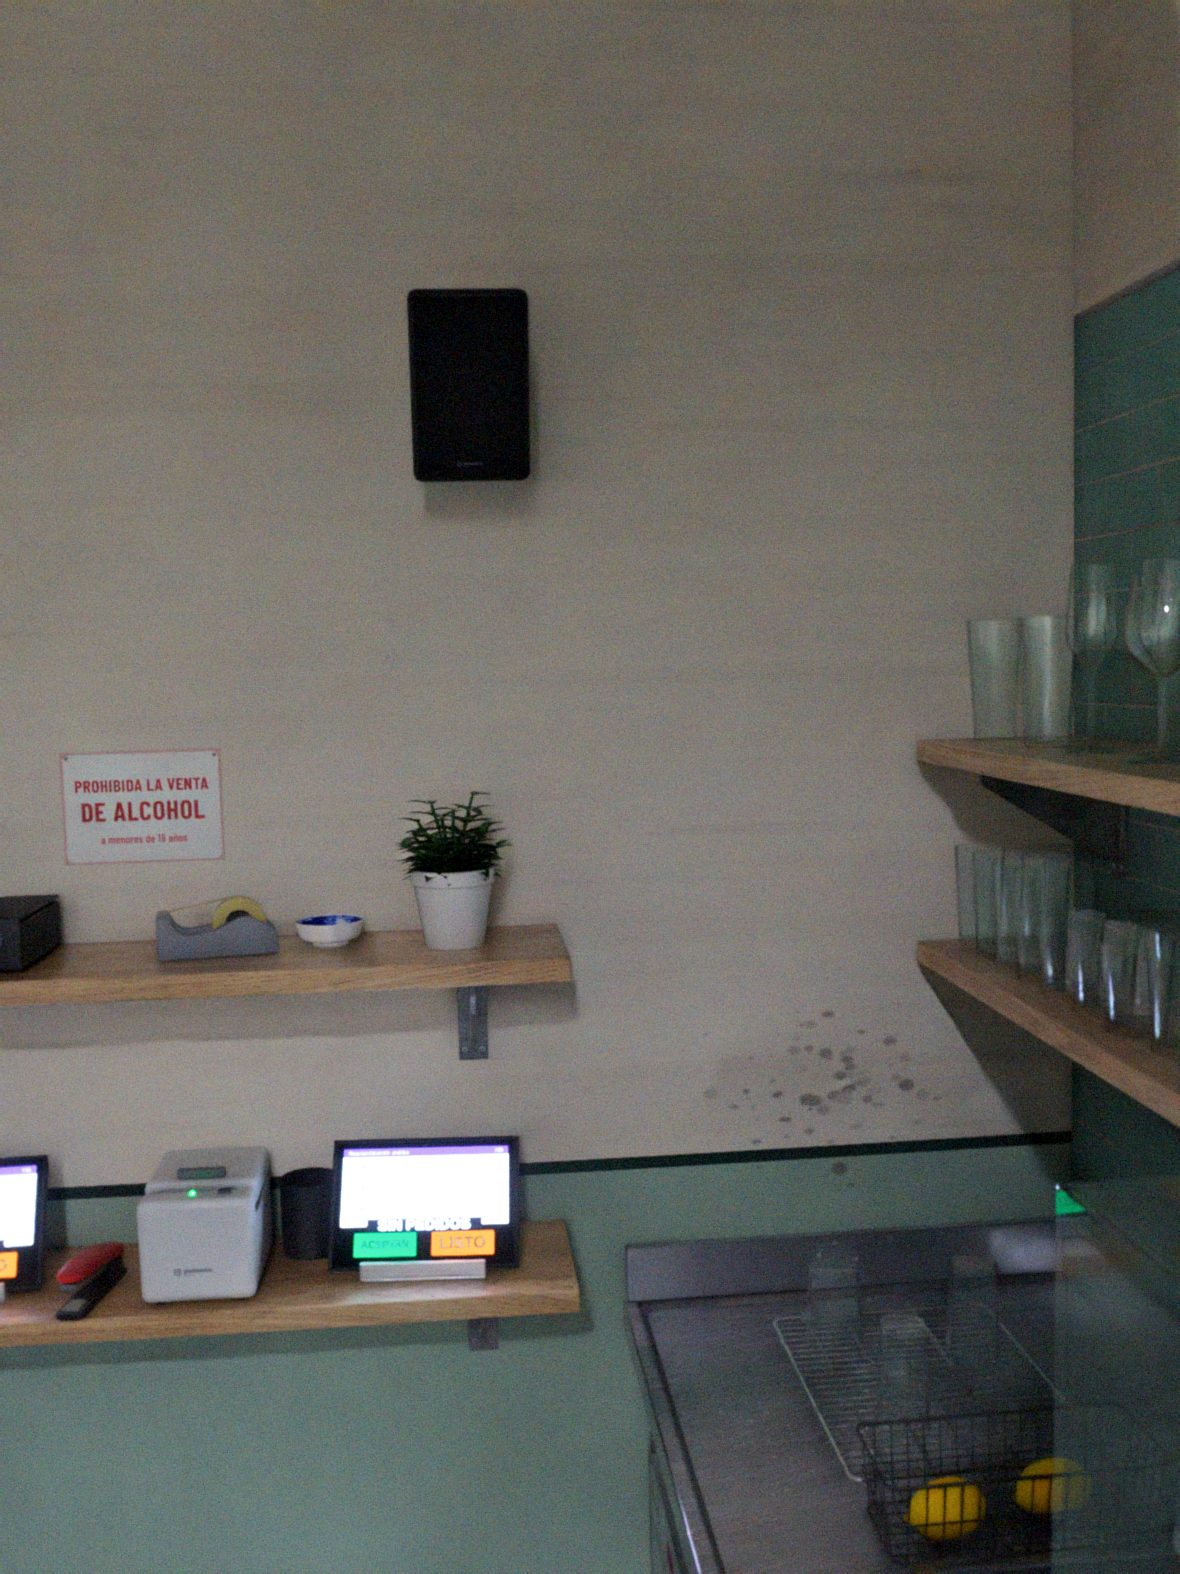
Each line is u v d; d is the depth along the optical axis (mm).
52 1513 2029
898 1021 2087
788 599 2021
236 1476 2050
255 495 1941
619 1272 2078
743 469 2000
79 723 1944
